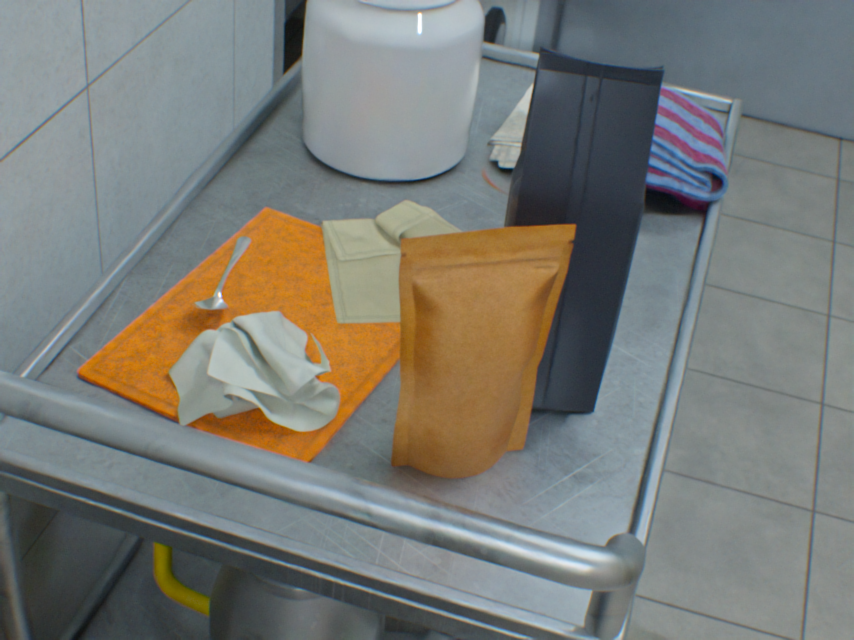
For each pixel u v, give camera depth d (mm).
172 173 1257
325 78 1177
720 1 3107
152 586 1218
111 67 1071
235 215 1155
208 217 1149
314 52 1178
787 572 2014
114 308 1031
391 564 841
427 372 852
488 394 865
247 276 1074
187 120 1259
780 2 3061
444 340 833
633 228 875
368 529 864
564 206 864
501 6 3295
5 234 971
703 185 1223
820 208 2936
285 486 703
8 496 920
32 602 1185
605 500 906
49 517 1177
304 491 700
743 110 3255
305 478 702
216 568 1244
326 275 1086
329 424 938
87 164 1075
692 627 1908
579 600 830
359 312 1047
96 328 1009
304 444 919
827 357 2479
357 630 1074
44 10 941
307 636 1050
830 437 2288
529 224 877
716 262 2712
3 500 913
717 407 2328
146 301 1042
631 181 854
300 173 1223
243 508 869
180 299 1041
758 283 2663
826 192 2999
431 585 809
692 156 1231
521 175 880
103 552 1328
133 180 1173
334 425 938
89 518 871
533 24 3297
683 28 3178
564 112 837
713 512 2109
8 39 903
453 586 830
